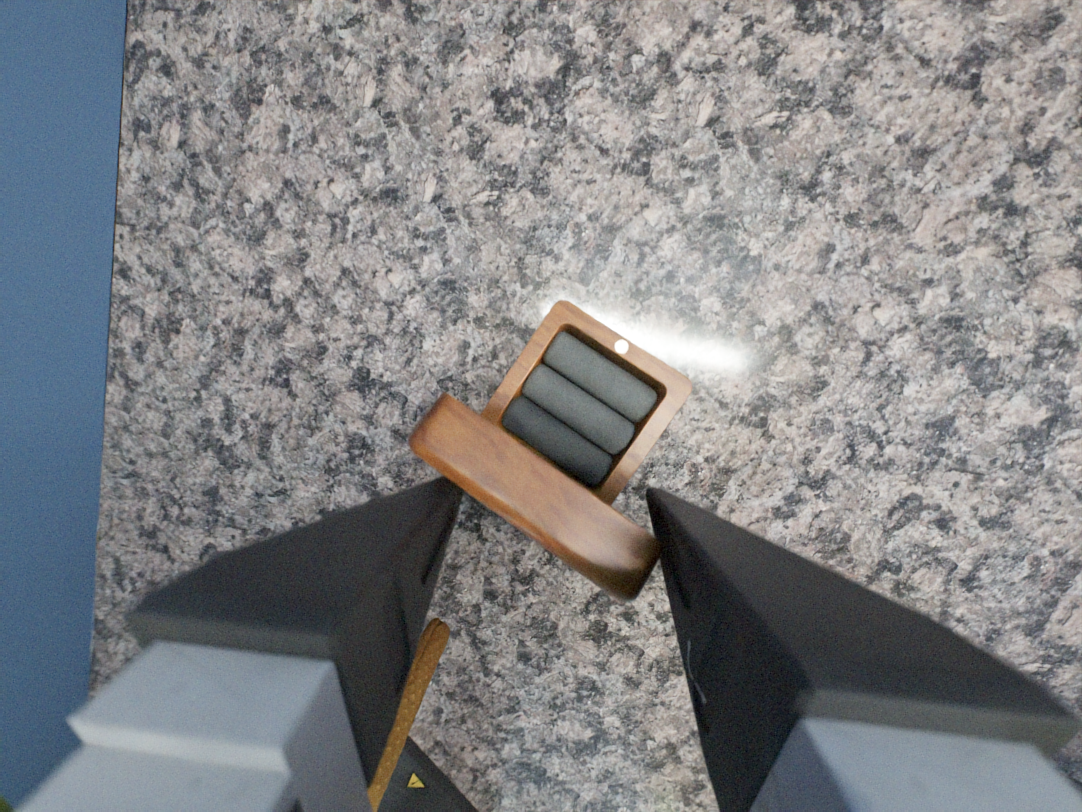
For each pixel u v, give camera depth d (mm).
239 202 210
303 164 202
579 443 134
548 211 190
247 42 196
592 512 72
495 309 202
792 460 195
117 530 259
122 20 200
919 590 197
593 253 191
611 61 176
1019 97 159
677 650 220
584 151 184
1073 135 159
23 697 246
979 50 158
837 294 180
